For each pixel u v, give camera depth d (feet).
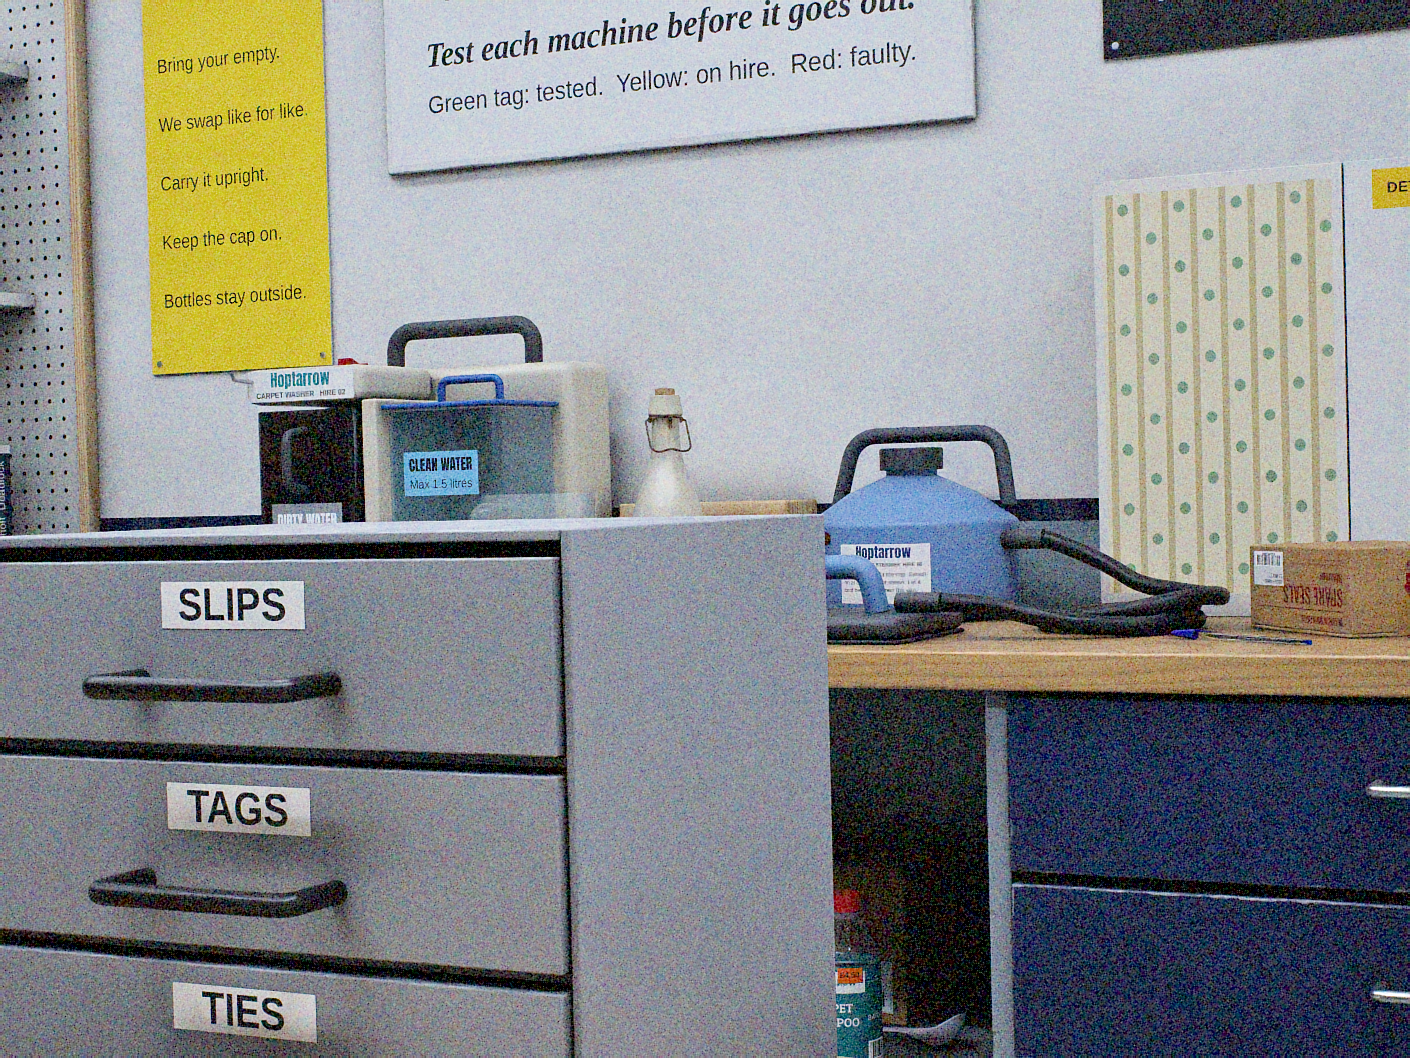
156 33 10.331
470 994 2.437
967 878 8.739
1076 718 6.523
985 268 8.641
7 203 10.680
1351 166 7.634
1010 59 8.575
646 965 2.518
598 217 9.370
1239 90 8.201
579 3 9.335
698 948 2.630
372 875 2.489
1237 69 8.202
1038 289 8.551
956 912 8.565
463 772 2.441
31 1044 2.711
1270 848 6.289
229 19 10.149
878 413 8.849
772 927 2.809
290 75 10.012
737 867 2.724
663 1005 2.552
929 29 8.671
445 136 9.637
